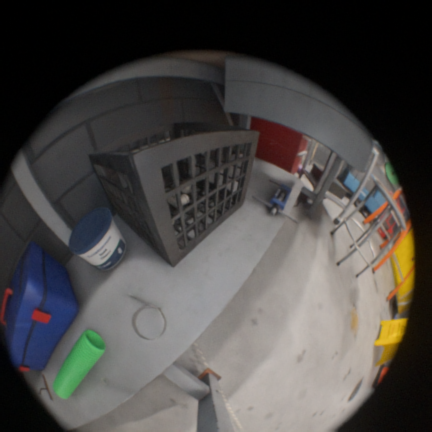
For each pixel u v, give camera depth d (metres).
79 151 0.197
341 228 0.728
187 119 0.382
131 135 0.252
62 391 0.102
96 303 0.302
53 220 0.223
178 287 0.326
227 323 0.473
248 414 0.280
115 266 0.354
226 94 0.199
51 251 0.305
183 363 0.405
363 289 0.472
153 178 0.143
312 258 0.592
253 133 0.201
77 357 0.172
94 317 0.283
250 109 0.223
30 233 0.184
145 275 0.341
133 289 0.323
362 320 0.377
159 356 0.252
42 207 0.165
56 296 0.199
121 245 0.347
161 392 0.343
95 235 0.249
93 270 0.348
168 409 0.303
